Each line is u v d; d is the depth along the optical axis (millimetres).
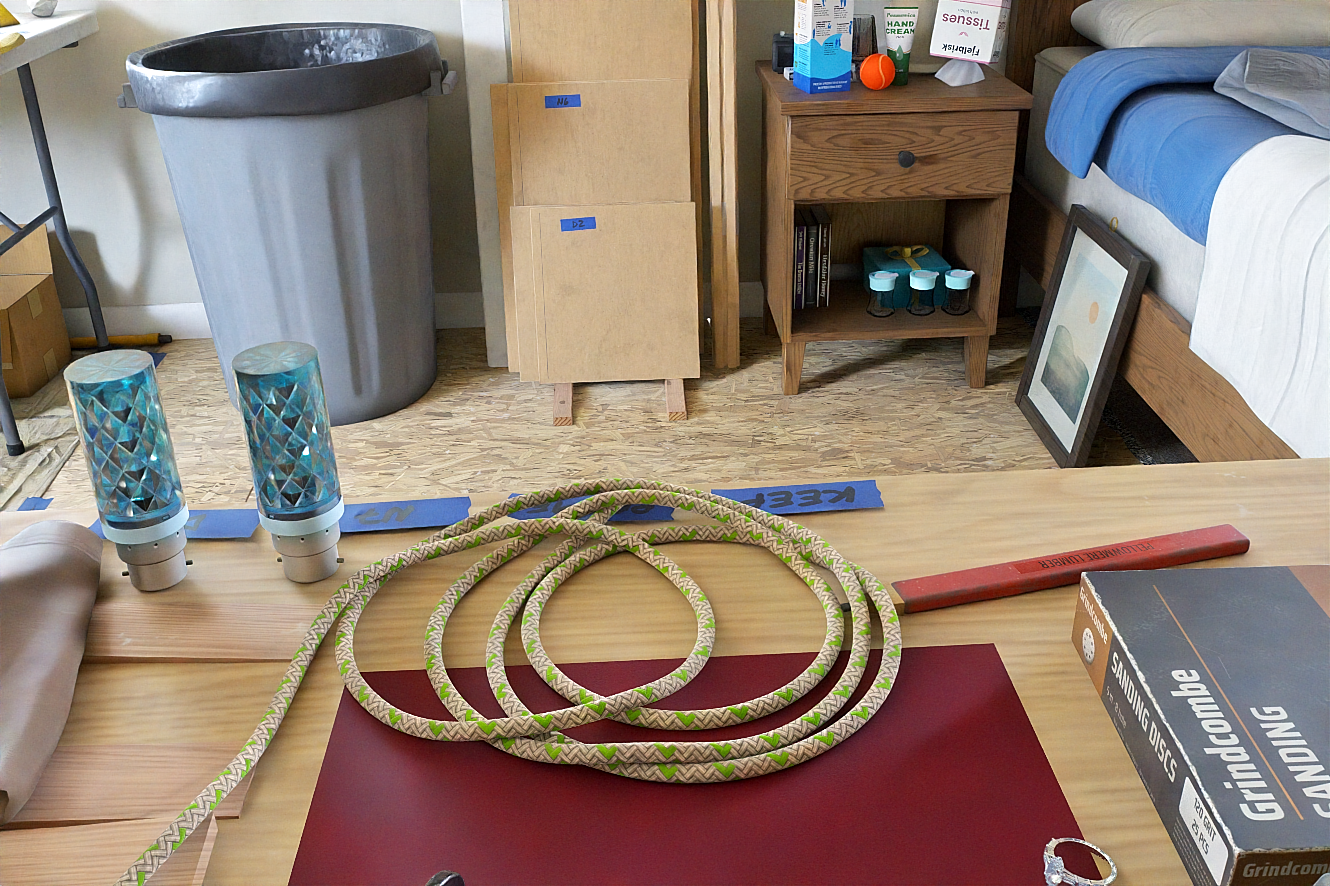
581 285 2519
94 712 427
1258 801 336
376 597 488
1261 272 1508
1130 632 406
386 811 382
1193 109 1839
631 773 390
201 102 2086
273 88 2078
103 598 490
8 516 550
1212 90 2014
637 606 479
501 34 2456
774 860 361
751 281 2901
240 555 517
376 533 531
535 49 2435
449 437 2400
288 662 451
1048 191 2551
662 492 526
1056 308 2347
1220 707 371
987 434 2364
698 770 387
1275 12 2198
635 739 410
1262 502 538
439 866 362
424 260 2458
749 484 562
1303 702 372
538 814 380
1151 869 354
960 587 473
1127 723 397
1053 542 513
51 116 2651
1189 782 349
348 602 475
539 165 2481
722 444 2349
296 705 429
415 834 373
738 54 2663
